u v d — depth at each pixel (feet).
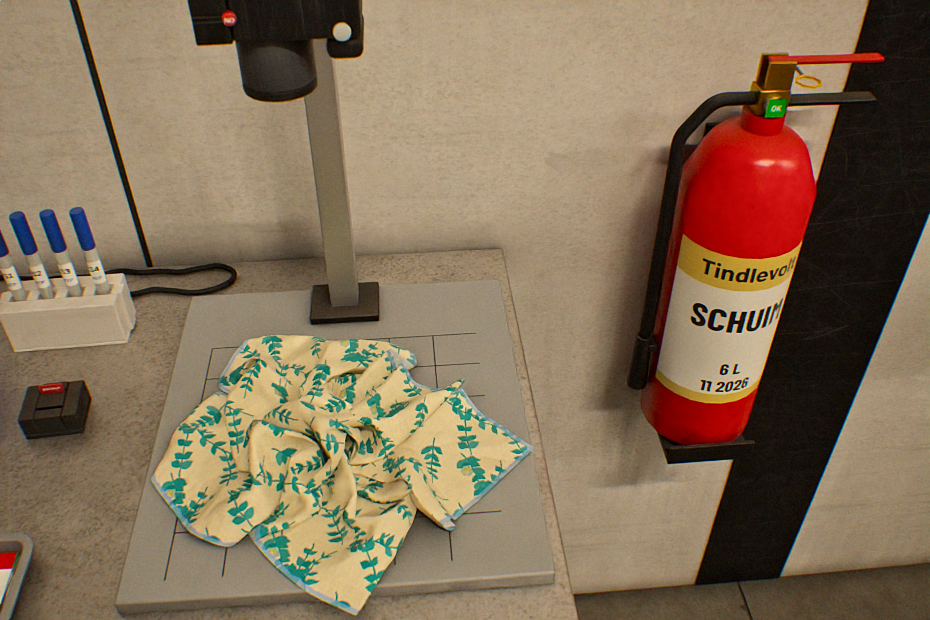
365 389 2.911
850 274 4.014
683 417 3.819
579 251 3.809
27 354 3.212
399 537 2.441
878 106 3.445
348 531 2.486
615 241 3.789
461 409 2.858
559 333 4.115
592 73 3.266
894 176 3.673
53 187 3.385
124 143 3.290
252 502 2.468
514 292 3.929
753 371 3.649
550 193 3.600
